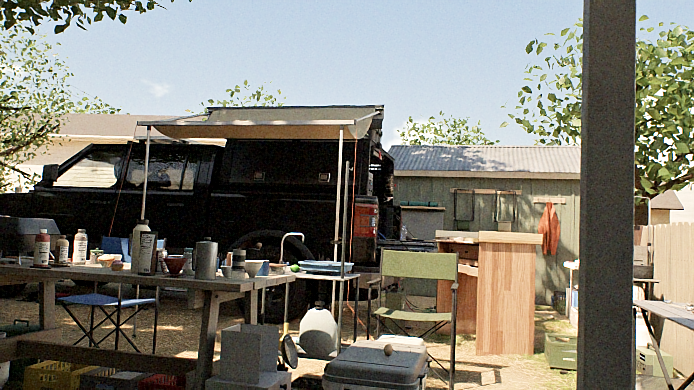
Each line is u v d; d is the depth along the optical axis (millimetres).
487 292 4772
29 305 6277
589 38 1146
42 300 3400
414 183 9349
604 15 1140
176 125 4880
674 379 4081
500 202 8979
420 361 2610
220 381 2478
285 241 6204
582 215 1162
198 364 2564
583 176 1164
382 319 6490
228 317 6115
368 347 2815
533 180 8866
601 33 1139
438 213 9123
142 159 7374
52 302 3463
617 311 1091
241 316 6220
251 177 6078
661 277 4839
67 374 2989
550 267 8715
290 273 3478
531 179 8888
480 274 4766
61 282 8749
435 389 3624
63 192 6542
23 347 3148
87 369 3108
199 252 2604
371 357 2590
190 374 2544
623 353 1083
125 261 4140
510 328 4802
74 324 5281
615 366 1085
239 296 2994
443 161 9482
